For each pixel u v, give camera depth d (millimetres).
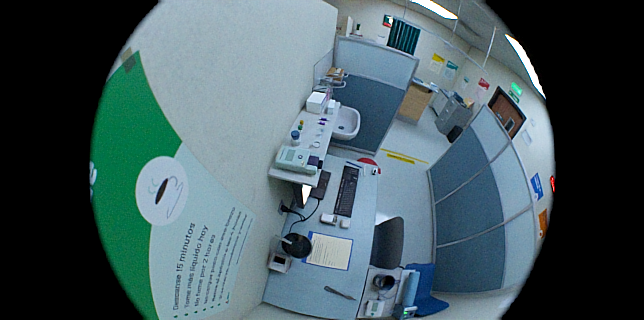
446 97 2788
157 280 69
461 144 1378
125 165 53
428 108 3643
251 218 471
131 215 58
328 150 2328
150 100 75
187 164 181
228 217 331
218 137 252
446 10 595
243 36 194
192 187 199
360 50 1097
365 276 789
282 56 388
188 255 175
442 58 2289
